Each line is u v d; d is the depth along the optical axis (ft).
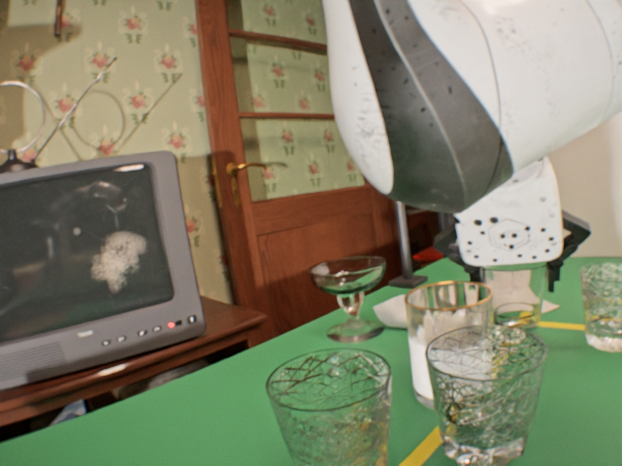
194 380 1.414
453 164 0.399
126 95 3.762
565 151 2.194
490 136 0.389
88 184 2.266
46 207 2.100
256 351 1.656
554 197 0.883
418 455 0.817
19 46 2.861
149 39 3.900
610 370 0.933
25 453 0.870
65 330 2.164
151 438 1.009
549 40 0.360
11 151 2.073
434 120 0.372
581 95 0.392
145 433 1.038
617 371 0.914
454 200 0.455
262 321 3.164
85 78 3.421
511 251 1.048
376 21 0.342
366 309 2.033
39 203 2.071
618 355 0.996
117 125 3.711
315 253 4.908
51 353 2.088
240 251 4.183
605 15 0.353
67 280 2.187
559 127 0.419
